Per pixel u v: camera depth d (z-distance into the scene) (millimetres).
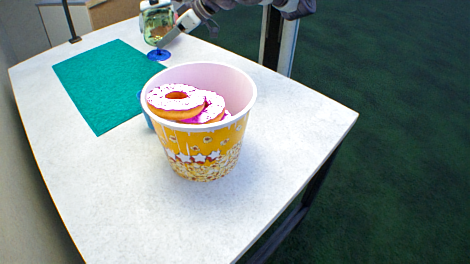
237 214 469
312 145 605
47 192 817
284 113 693
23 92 766
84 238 412
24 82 818
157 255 403
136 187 505
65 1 944
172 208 473
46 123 643
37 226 502
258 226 451
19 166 623
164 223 449
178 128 393
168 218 457
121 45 1011
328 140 619
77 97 729
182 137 409
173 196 493
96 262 382
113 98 724
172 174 533
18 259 313
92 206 464
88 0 1170
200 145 424
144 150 581
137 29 1160
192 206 479
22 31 2109
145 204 476
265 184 521
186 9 634
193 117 448
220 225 451
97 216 449
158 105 399
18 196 485
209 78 554
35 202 598
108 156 563
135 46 1007
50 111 684
